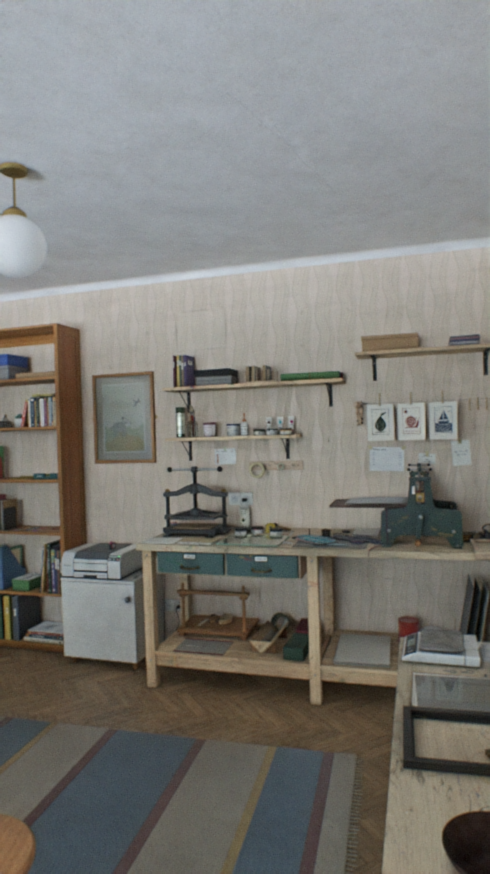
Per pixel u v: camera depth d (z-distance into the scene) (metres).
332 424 3.638
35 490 4.274
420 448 3.489
